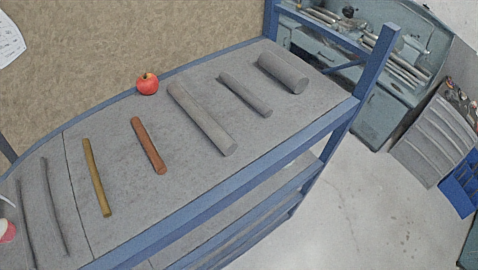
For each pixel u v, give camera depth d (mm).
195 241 775
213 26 727
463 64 1337
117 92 668
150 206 452
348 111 633
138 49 618
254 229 1183
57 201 443
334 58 1925
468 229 1484
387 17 1742
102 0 452
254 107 609
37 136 549
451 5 1129
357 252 1565
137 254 395
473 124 1185
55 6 360
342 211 1778
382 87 1696
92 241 397
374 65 555
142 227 424
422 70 1529
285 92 668
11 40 305
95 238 402
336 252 1576
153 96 657
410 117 2202
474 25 1052
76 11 421
